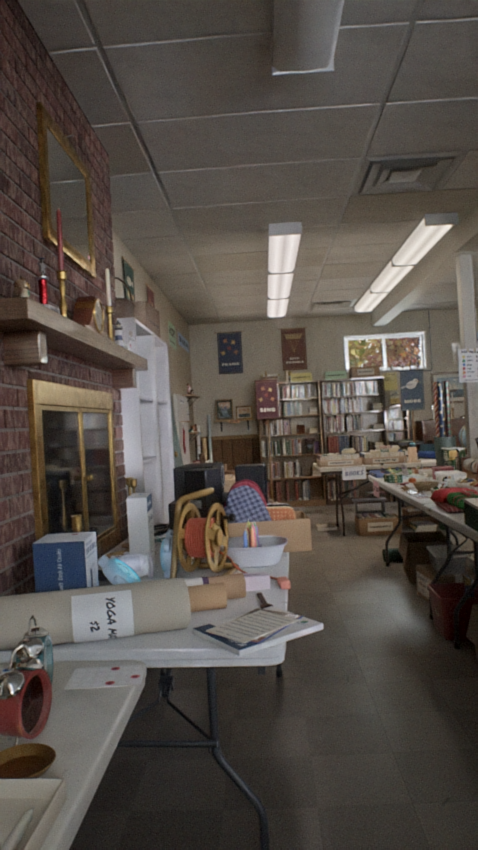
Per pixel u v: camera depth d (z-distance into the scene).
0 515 1.714
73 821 0.792
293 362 8.971
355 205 4.284
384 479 4.603
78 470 2.946
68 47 2.319
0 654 1.419
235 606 1.682
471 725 2.356
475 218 4.442
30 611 1.387
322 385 8.686
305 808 1.907
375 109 2.928
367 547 5.748
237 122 2.993
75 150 2.632
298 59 2.332
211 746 1.585
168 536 2.052
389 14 2.214
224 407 9.017
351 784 2.021
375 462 6.276
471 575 3.829
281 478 8.706
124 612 1.418
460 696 2.609
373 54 2.468
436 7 2.181
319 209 4.328
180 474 2.948
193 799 1.988
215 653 1.370
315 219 4.542
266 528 2.339
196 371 9.058
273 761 2.193
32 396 1.958
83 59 2.393
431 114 3.002
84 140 2.797
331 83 2.677
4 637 1.359
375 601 4.053
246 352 9.020
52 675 1.182
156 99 2.734
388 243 5.292
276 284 6.262
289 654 3.216
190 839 1.788
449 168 3.688
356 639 3.376
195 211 4.232
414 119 3.047
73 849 1.763
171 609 1.446
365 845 1.717
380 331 8.923
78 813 0.813
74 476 2.947
